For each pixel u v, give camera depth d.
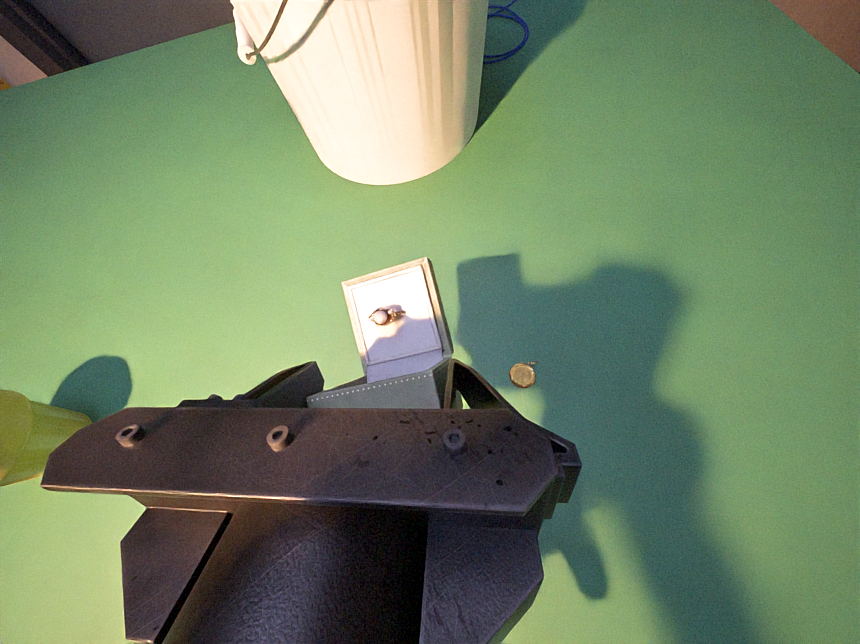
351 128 0.348
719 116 0.403
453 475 0.054
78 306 0.418
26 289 0.439
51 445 0.308
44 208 0.496
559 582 0.256
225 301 0.392
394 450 0.059
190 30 0.825
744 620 0.235
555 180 0.398
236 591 0.056
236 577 0.058
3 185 0.529
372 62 0.282
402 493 0.052
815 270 0.320
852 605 0.231
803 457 0.266
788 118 0.390
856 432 0.268
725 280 0.327
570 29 0.498
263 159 0.476
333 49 0.272
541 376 0.315
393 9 0.250
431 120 0.355
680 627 0.238
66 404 0.368
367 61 0.281
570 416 0.299
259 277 0.399
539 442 0.057
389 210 0.413
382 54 0.277
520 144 0.426
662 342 0.313
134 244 0.445
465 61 0.327
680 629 0.238
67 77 0.629
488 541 0.072
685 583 0.247
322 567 0.059
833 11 1.064
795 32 0.439
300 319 0.371
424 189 0.418
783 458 0.268
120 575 0.296
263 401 0.106
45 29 0.750
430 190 0.416
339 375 0.341
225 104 0.536
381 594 0.061
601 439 0.289
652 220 0.362
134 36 0.813
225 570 0.061
